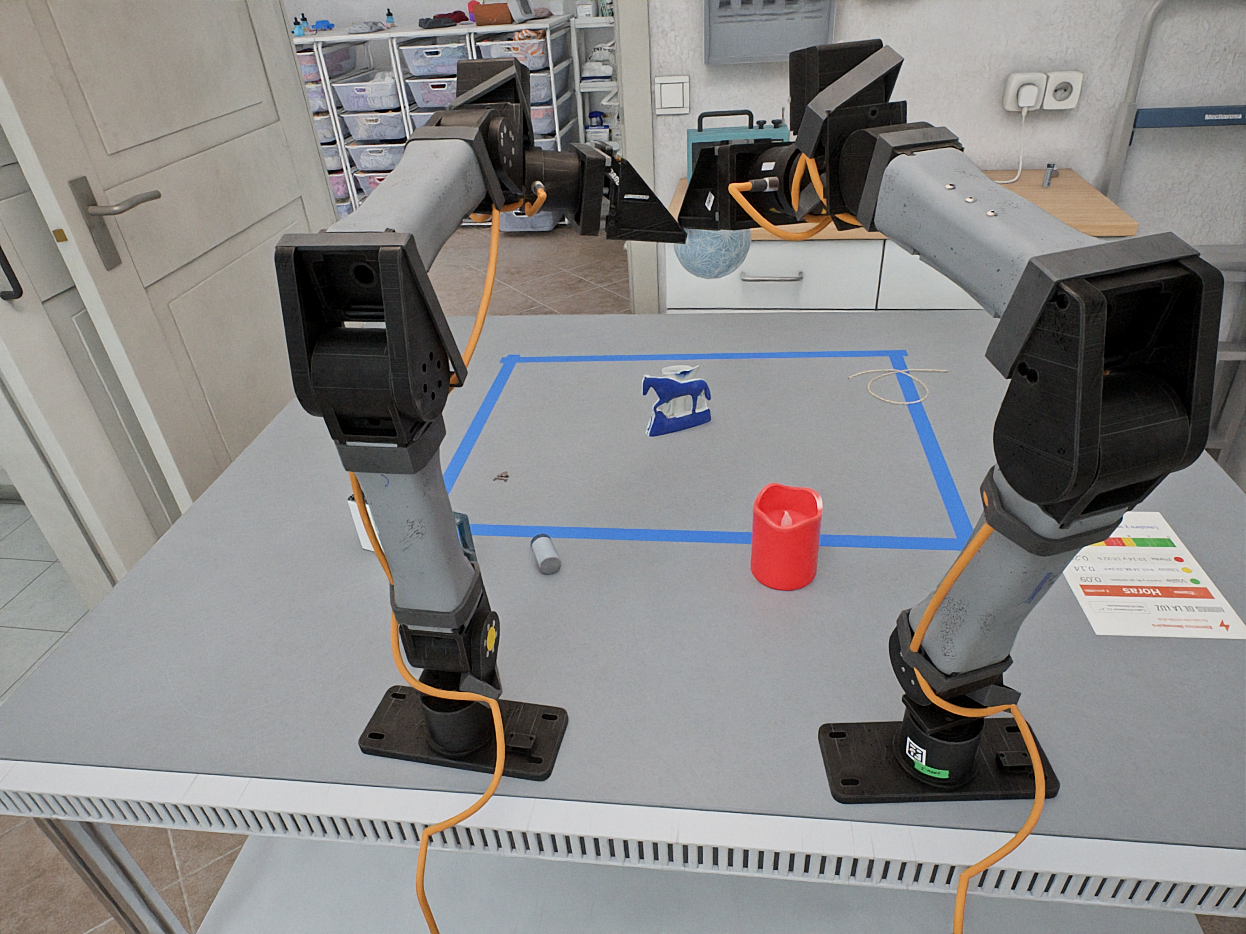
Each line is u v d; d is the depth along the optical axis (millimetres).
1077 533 463
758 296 1697
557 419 1237
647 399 1272
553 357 1425
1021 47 1717
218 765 736
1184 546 900
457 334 1540
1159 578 860
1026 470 440
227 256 1757
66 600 2088
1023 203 472
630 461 1123
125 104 1451
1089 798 654
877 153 545
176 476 1616
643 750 720
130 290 1470
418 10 4693
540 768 699
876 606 853
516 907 1112
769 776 690
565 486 1081
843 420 1179
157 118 1532
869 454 1099
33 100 1260
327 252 499
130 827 1515
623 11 1794
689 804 672
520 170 703
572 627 856
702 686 777
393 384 508
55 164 1303
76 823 858
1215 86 1699
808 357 1360
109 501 1649
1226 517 939
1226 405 1961
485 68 709
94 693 821
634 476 1091
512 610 884
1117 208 1563
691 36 1810
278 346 1953
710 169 734
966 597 547
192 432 1647
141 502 1743
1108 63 1707
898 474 1055
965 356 1326
